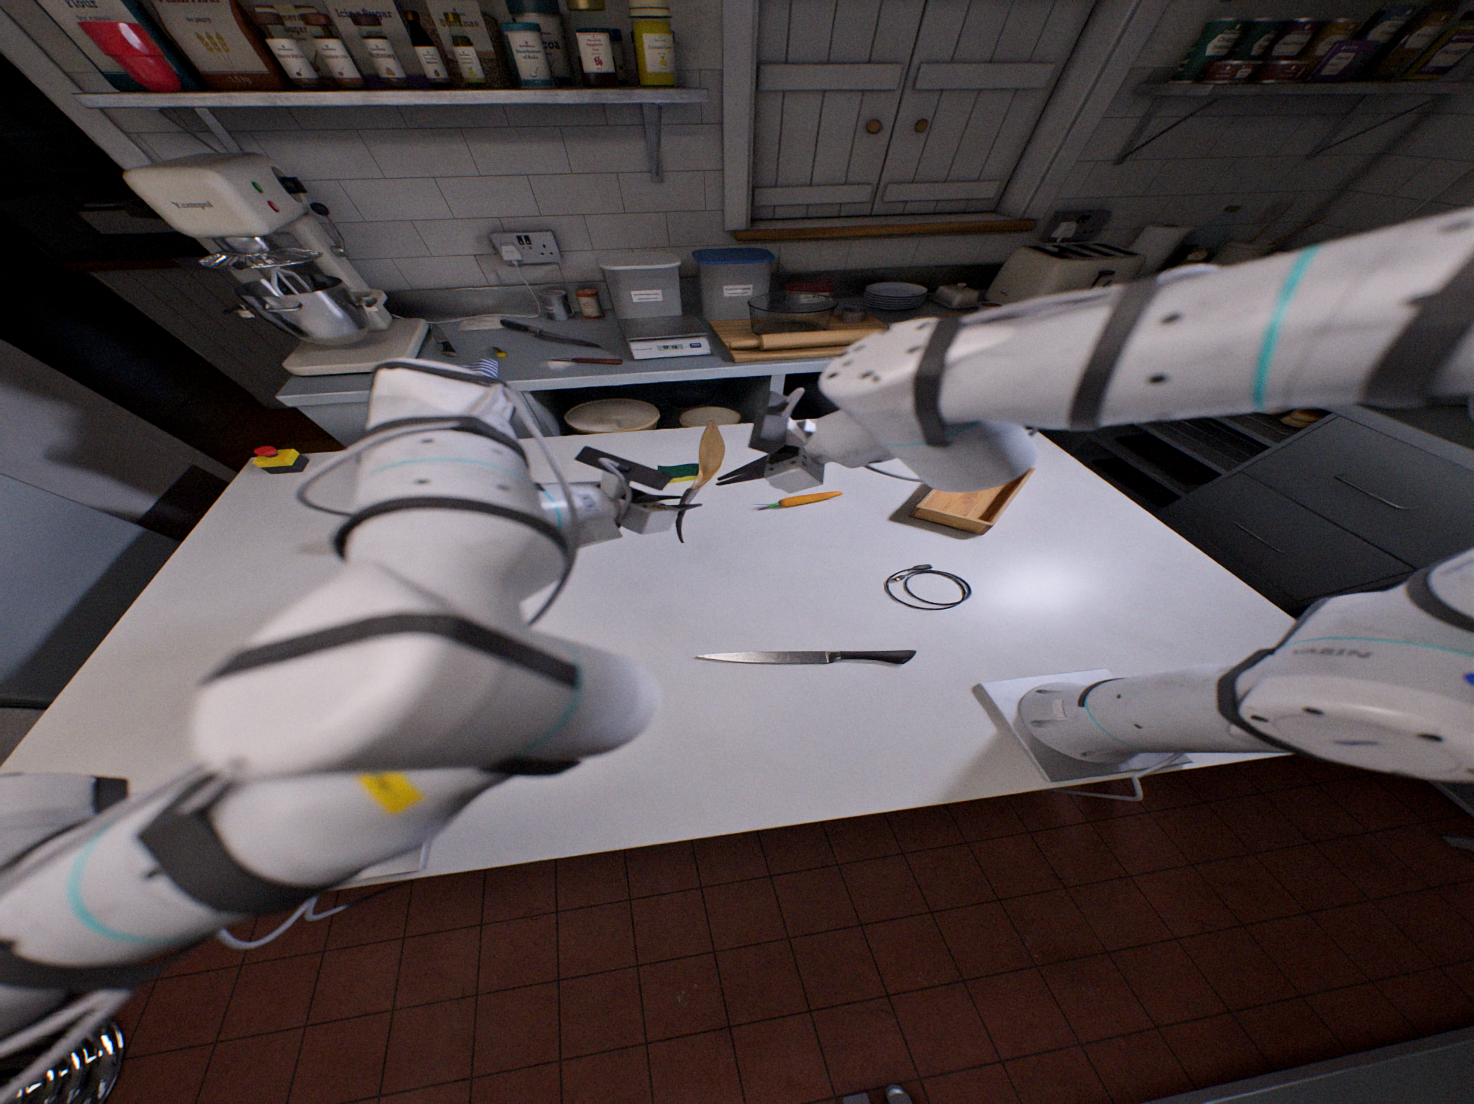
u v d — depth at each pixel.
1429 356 0.179
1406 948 0.972
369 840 0.211
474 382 0.398
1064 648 0.773
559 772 0.259
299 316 0.988
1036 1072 0.853
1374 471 1.033
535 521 0.265
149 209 1.724
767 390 1.298
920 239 1.383
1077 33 1.075
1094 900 1.031
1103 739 0.570
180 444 1.804
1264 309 0.201
